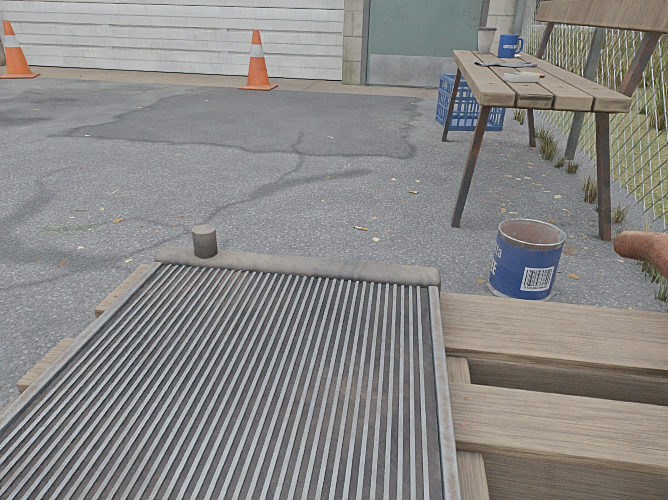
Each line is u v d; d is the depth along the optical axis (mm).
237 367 533
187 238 1462
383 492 400
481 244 1475
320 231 1532
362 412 478
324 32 4535
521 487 585
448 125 2585
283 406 483
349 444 443
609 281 1290
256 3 4506
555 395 556
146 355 544
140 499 389
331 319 616
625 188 1989
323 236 1499
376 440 445
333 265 723
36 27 4954
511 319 692
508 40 2159
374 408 483
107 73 4782
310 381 516
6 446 431
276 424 462
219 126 2819
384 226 1580
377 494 398
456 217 1569
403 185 1953
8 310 1101
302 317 622
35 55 5095
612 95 1249
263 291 676
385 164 2212
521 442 494
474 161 1480
